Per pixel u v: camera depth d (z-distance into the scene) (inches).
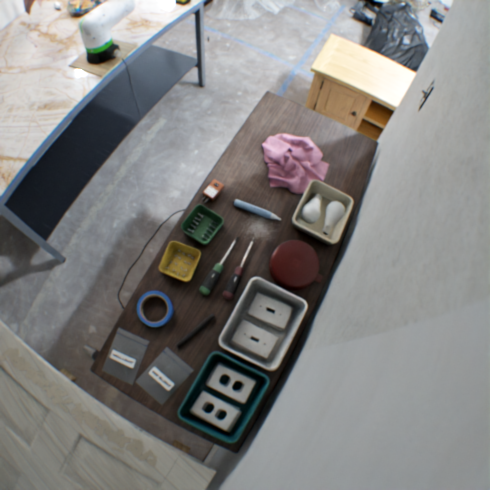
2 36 58.93
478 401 6.44
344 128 47.84
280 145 45.01
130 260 69.90
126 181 76.75
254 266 39.55
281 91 89.17
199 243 40.30
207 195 41.67
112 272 68.75
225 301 37.93
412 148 27.56
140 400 33.28
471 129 14.75
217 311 37.47
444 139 19.15
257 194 42.98
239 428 31.86
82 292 66.76
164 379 33.93
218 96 87.45
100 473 29.56
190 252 39.57
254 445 29.43
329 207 40.65
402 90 67.11
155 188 76.31
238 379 33.66
